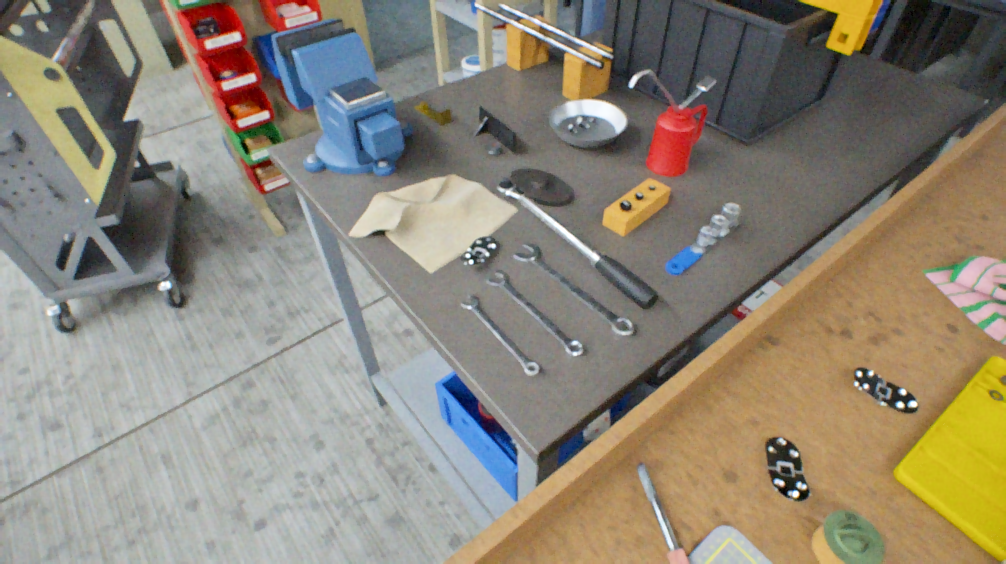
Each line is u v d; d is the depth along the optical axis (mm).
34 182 1510
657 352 687
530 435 609
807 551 522
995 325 701
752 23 889
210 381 1720
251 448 1562
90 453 1556
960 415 619
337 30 958
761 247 822
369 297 1967
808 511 549
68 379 1724
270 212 2242
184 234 2209
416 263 800
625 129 1056
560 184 914
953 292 755
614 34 1134
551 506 514
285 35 908
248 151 2017
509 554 519
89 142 1756
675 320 724
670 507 553
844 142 1025
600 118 1054
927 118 1088
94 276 1871
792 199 903
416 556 1360
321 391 1694
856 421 619
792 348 691
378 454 1549
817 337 703
